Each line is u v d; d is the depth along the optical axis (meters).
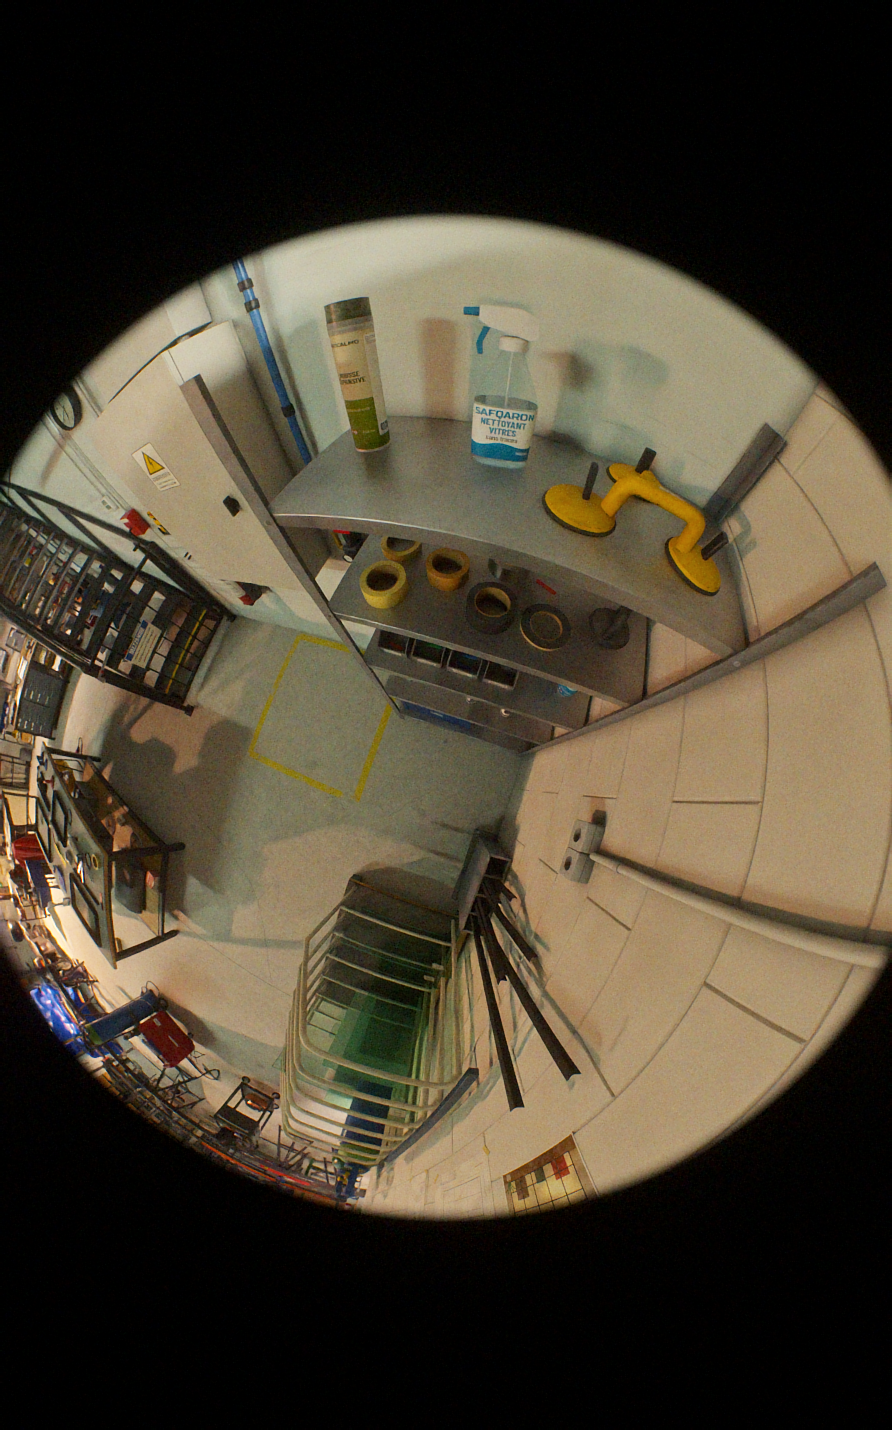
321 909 1.610
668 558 0.329
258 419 0.390
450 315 0.175
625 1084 0.141
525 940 0.750
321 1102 0.301
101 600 1.726
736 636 0.303
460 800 1.780
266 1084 1.021
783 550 0.208
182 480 0.423
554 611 0.651
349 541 0.838
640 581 0.316
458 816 1.758
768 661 0.260
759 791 0.239
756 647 0.259
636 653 0.639
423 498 0.345
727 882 0.236
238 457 0.248
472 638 0.643
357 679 1.952
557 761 1.142
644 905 0.377
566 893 0.664
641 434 0.307
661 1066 0.125
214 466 0.396
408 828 1.742
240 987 1.393
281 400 0.345
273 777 1.803
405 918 1.505
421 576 0.682
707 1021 0.128
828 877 0.091
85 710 1.921
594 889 0.551
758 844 0.211
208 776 1.795
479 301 0.138
